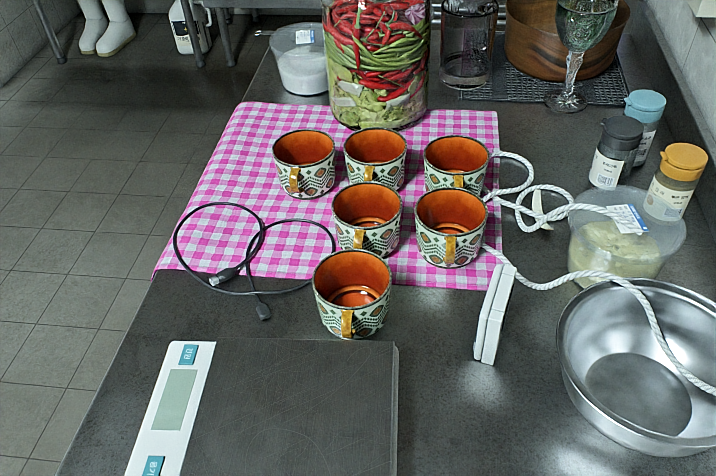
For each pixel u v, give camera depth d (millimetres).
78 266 1957
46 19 2812
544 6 1086
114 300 1845
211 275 730
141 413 600
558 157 865
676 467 538
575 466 543
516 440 563
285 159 839
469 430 572
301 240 765
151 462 528
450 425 576
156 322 682
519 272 711
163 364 605
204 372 595
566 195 797
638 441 507
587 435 563
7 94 2770
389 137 826
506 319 663
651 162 847
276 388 566
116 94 2725
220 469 512
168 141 2441
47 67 2939
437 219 754
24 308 1838
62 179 2292
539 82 1009
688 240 736
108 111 2625
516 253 734
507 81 1015
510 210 789
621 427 489
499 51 1090
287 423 540
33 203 2197
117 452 572
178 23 2851
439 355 634
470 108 966
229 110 2587
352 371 575
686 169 690
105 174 2303
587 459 547
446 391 603
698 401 575
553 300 679
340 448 520
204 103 2637
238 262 742
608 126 745
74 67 2927
